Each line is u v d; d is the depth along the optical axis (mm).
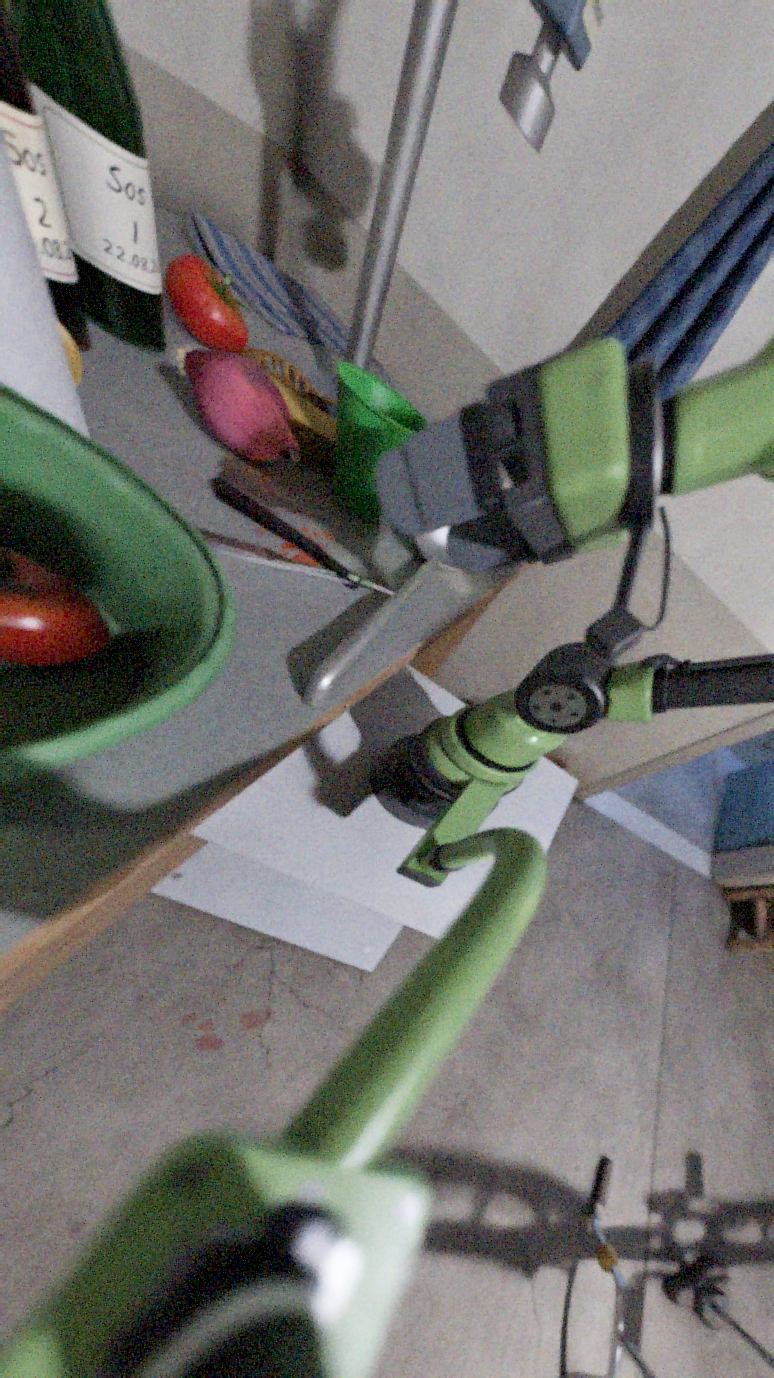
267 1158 77
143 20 357
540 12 269
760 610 833
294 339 485
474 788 384
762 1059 1605
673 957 1571
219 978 765
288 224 554
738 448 161
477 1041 991
